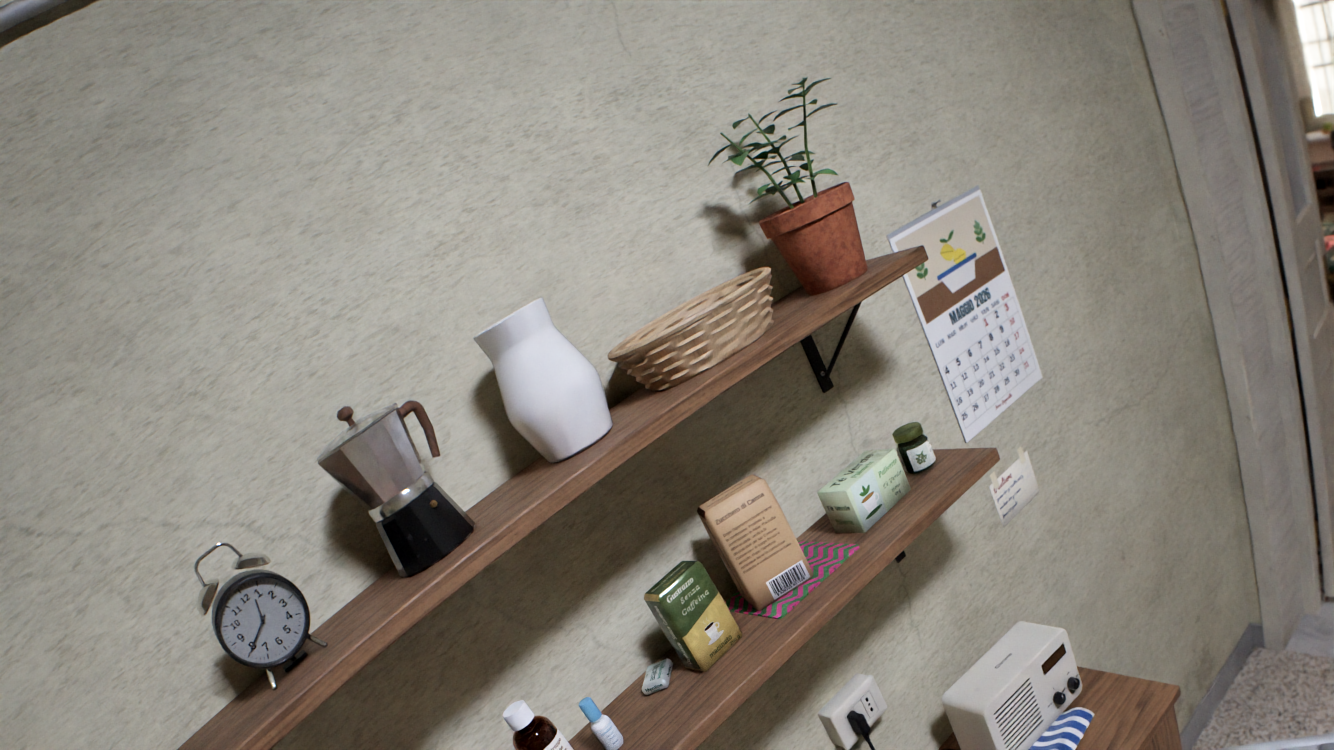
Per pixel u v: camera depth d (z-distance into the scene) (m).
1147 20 1.616
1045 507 1.810
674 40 1.027
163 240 0.713
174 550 0.801
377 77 0.804
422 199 0.882
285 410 0.846
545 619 1.124
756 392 1.265
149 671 0.808
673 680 1.179
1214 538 2.417
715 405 1.223
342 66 0.775
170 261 0.723
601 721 1.079
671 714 1.109
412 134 0.851
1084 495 1.903
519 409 0.906
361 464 0.792
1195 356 2.151
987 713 1.495
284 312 0.817
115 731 0.793
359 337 0.880
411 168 0.862
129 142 0.660
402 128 0.841
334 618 0.912
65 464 0.705
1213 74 1.774
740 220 1.173
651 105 1.035
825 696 1.494
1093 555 1.976
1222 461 2.369
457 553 0.850
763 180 1.181
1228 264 1.963
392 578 0.917
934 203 1.412
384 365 0.908
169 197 0.703
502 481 1.041
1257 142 2.209
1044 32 1.510
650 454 1.172
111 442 0.732
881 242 1.357
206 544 0.823
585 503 1.125
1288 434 2.369
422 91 0.842
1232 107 1.805
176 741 0.841
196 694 0.847
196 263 0.742
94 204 0.656
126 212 0.680
